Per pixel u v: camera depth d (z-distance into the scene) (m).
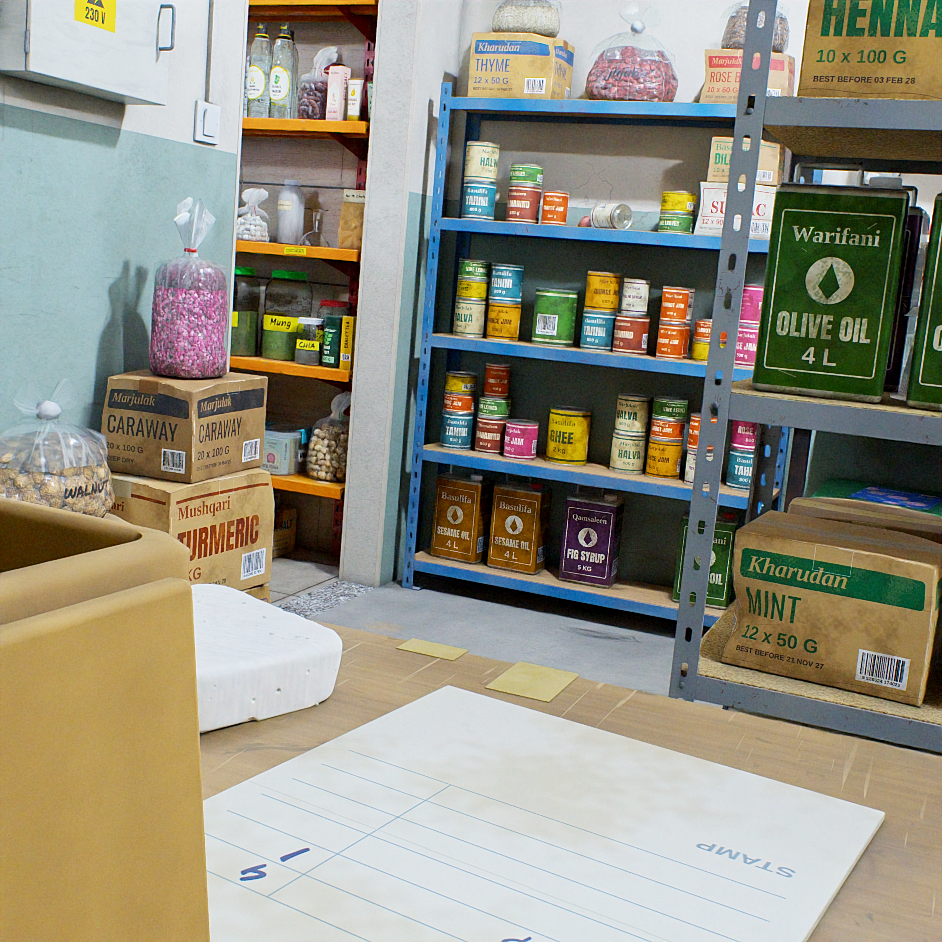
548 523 3.816
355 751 0.352
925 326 1.491
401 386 3.801
